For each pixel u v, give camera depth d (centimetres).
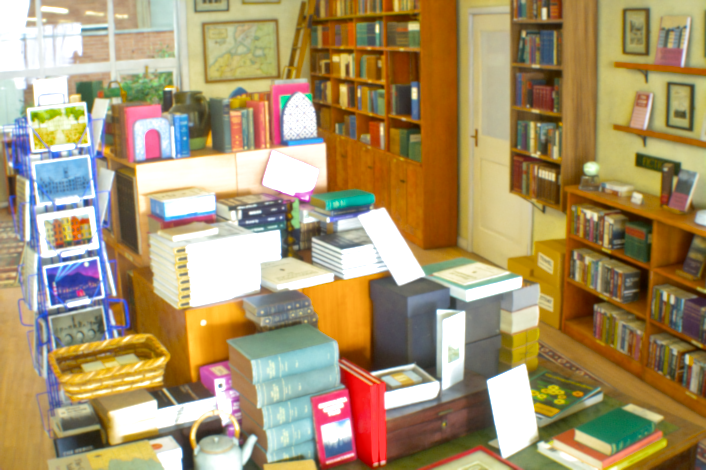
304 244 288.3
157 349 209.4
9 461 364.9
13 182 959.0
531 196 562.3
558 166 546.7
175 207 255.2
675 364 415.9
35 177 233.8
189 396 217.7
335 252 254.9
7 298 611.8
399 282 251.5
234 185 285.3
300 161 297.5
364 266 256.9
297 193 295.0
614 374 452.5
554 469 209.7
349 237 265.9
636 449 210.5
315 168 298.6
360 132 868.3
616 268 463.5
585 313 521.3
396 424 216.0
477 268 266.0
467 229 720.7
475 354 258.8
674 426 228.5
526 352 269.6
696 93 426.1
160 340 253.6
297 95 296.7
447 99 704.1
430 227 725.3
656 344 430.7
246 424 219.6
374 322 259.3
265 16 1021.2
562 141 515.5
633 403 245.3
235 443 209.3
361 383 212.1
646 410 237.6
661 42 441.9
